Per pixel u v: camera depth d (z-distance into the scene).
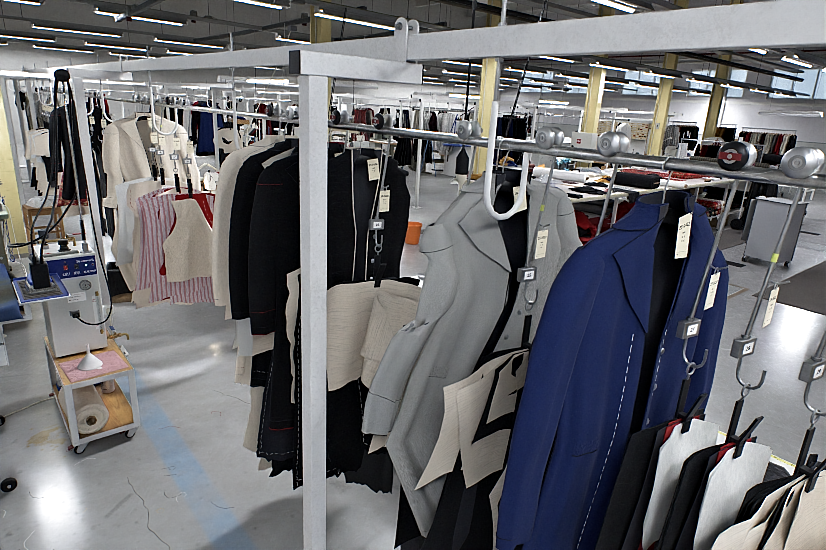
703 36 0.824
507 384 1.327
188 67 2.523
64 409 2.830
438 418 1.472
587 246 0.995
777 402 3.694
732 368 4.167
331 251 1.839
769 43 0.760
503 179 1.321
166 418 3.136
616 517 1.109
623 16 0.914
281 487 2.632
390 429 1.403
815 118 19.462
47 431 2.959
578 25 0.979
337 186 1.781
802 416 3.534
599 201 8.504
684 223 1.070
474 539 1.513
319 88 1.215
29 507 2.422
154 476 2.660
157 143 3.769
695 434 1.106
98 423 2.808
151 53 17.584
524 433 1.010
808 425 3.432
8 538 2.252
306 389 1.446
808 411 3.600
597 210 8.508
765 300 5.812
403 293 1.905
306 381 1.438
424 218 9.053
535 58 28.131
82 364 2.791
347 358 1.842
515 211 1.306
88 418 2.750
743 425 3.391
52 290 2.507
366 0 23.337
